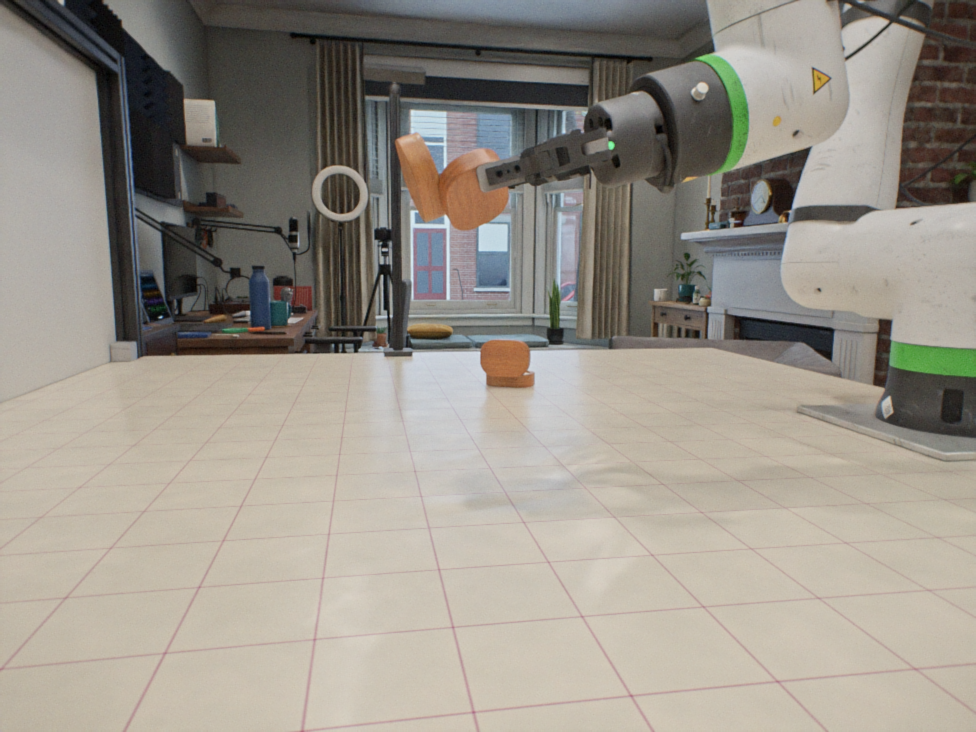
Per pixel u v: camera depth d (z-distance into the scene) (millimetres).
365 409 924
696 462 683
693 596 405
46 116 1111
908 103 2616
